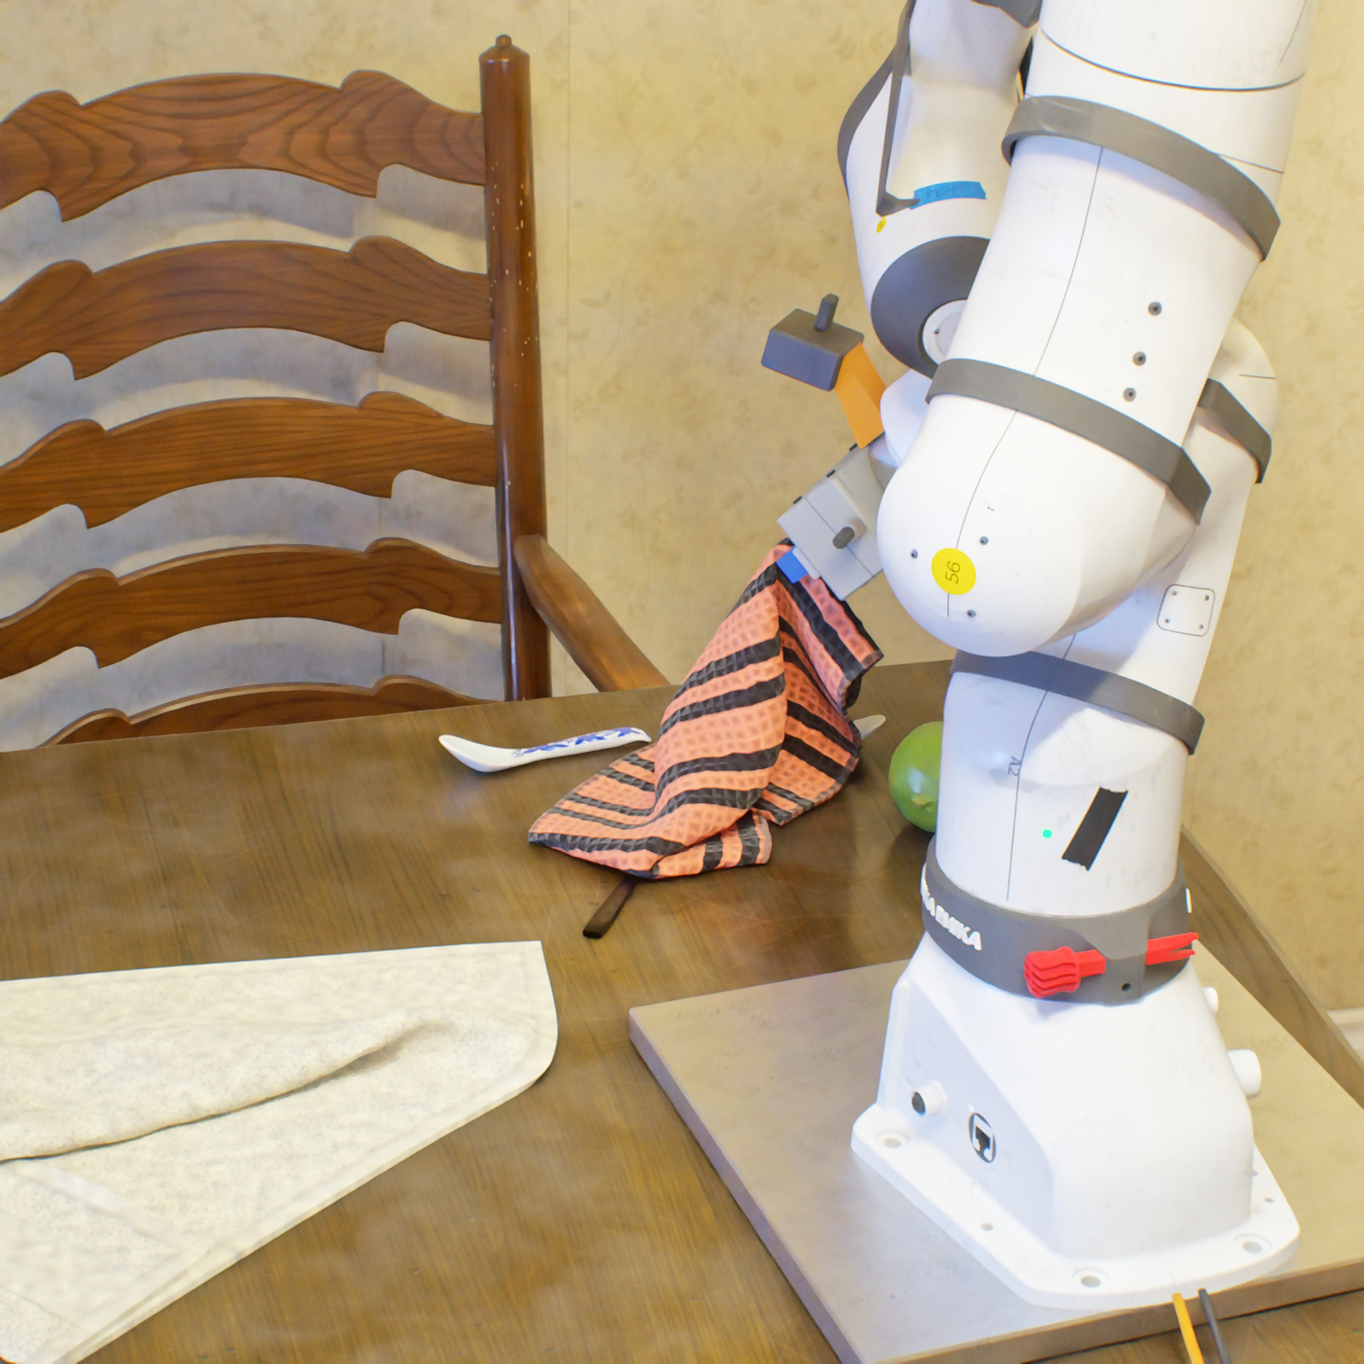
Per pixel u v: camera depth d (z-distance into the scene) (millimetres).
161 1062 1642
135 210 2383
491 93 2285
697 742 1880
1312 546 2726
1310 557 2730
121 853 1867
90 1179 1579
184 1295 1508
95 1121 1598
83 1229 1536
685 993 1746
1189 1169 1493
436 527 2543
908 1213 1543
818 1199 1552
